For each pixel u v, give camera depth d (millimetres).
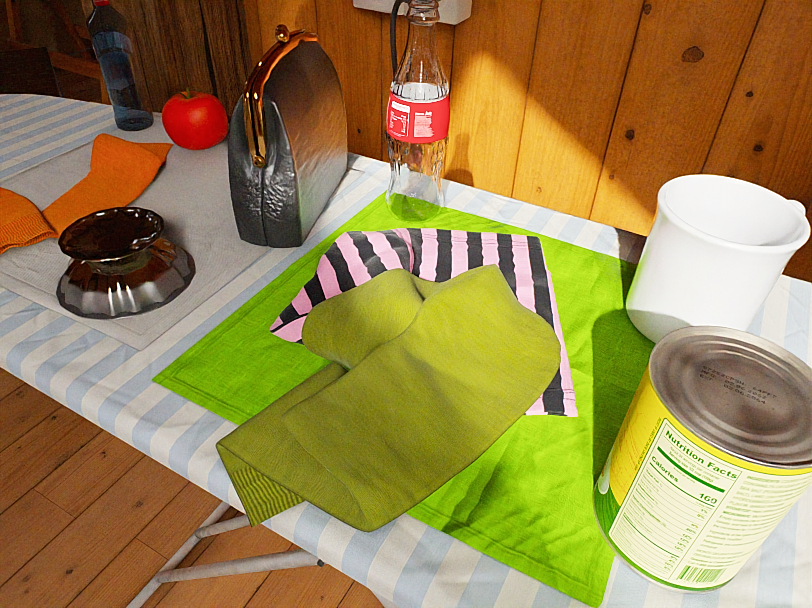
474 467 331
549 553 293
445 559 291
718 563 261
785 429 231
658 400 241
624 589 281
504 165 831
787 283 470
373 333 370
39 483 1309
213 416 356
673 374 251
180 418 354
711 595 280
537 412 357
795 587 284
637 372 390
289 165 448
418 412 344
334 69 531
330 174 540
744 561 268
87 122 679
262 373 382
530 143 794
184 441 341
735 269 351
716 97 655
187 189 564
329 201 553
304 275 463
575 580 283
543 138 781
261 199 467
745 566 291
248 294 446
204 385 374
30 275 457
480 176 860
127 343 401
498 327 397
